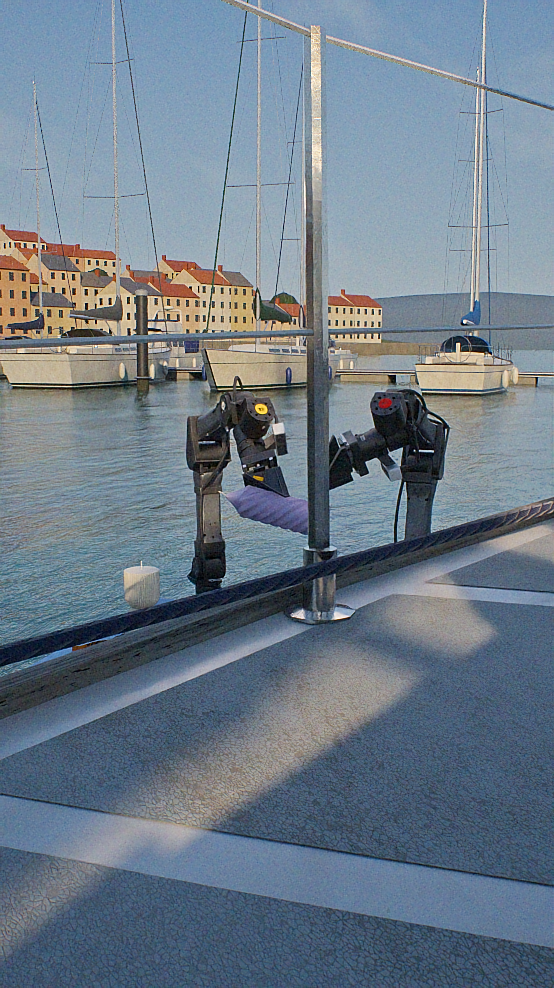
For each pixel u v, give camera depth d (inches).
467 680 34.96
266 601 42.44
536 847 23.96
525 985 18.98
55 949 20.18
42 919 21.20
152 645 37.18
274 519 77.21
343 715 32.01
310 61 39.23
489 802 26.21
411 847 24.03
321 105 39.51
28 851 23.93
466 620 41.77
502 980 19.14
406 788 27.04
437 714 32.02
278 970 19.51
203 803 26.29
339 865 23.35
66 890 22.29
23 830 25.01
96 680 35.10
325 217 40.29
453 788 27.01
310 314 40.76
